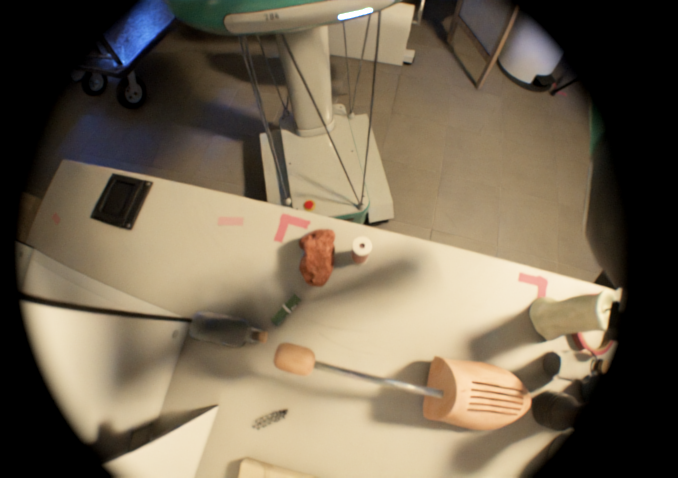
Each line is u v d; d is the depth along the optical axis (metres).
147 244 0.420
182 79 1.581
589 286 0.352
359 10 0.378
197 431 0.295
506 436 0.307
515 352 0.337
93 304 0.393
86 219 0.444
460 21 1.332
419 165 1.282
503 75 1.428
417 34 1.562
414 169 1.277
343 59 1.525
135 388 0.287
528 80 1.367
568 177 1.214
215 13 0.360
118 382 0.258
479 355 0.340
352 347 0.355
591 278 1.065
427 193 1.236
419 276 0.376
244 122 1.432
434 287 0.370
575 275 1.076
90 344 0.216
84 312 0.205
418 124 1.352
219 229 0.418
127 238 0.426
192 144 1.415
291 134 1.116
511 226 1.163
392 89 1.432
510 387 0.300
